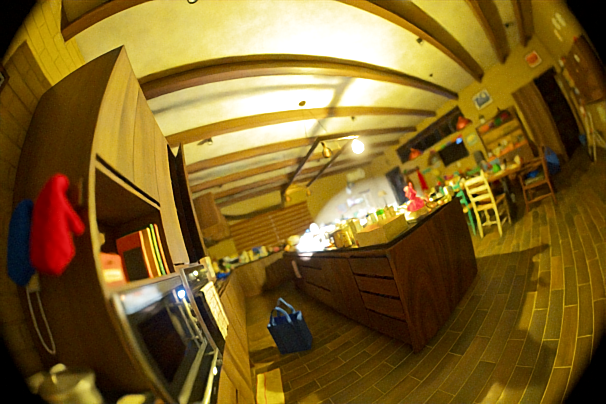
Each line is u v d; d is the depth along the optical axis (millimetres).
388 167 6925
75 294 201
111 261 367
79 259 236
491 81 2426
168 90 1243
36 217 112
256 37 1269
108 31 459
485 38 1375
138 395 166
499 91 2346
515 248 1138
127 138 566
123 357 210
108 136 406
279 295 3943
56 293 162
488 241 1715
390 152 6599
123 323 254
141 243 623
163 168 1078
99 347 185
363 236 1291
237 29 1112
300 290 3526
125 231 750
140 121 726
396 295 1052
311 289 2793
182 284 781
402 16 1252
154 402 176
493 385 268
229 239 5432
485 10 791
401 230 1201
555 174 1318
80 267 232
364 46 1714
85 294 218
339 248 1688
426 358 809
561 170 1170
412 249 1100
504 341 461
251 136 2915
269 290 4704
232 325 1526
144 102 786
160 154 1054
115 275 373
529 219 1283
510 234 1423
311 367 1245
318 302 2790
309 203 6551
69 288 195
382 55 1917
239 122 2309
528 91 1544
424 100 3553
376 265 1188
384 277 1348
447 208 1356
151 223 820
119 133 491
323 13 1179
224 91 1778
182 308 651
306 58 1732
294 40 1439
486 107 2878
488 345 541
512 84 1920
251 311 3354
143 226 738
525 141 1968
